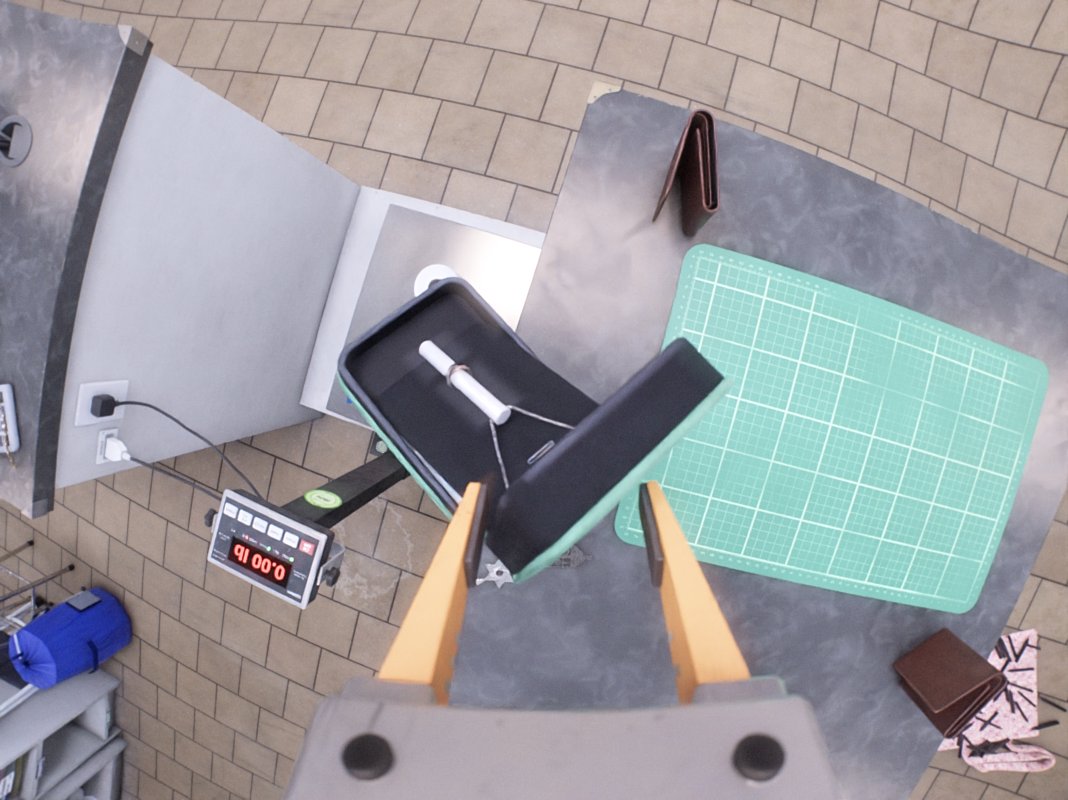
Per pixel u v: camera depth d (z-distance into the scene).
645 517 0.139
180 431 1.024
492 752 0.057
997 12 1.325
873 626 0.531
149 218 0.762
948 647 0.489
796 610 0.540
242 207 0.993
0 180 0.618
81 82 0.587
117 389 0.806
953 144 1.388
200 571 1.842
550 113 1.544
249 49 1.634
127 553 1.887
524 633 0.578
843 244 0.500
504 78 1.549
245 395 1.234
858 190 0.492
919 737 0.534
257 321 1.189
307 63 1.615
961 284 0.485
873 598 0.528
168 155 0.748
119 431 0.842
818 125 1.447
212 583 1.840
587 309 0.538
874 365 0.504
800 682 0.546
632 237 0.526
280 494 1.764
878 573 0.522
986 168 1.379
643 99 0.510
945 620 0.519
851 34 1.394
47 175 0.606
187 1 1.645
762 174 0.504
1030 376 0.479
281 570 0.726
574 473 0.126
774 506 0.530
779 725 0.057
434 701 0.087
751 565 0.539
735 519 0.537
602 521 0.556
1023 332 0.479
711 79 1.474
